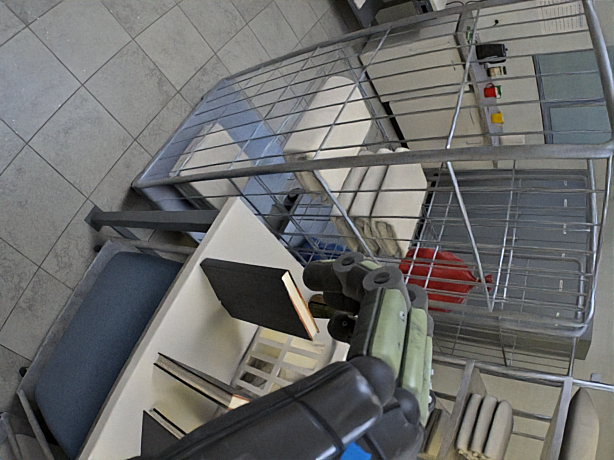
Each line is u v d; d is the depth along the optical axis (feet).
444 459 3.493
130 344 2.787
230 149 5.068
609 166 1.456
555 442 2.979
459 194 2.178
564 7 6.673
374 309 0.352
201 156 4.687
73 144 4.142
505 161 11.656
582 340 7.535
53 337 3.659
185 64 5.329
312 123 3.324
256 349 2.689
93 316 3.385
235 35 6.035
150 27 4.772
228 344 2.504
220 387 1.682
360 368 0.298
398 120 10.237
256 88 6.526
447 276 5.025
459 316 3.957
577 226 9.249
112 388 2.454
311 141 3.215
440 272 5.096
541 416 4.914
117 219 3.778
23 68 3.495
